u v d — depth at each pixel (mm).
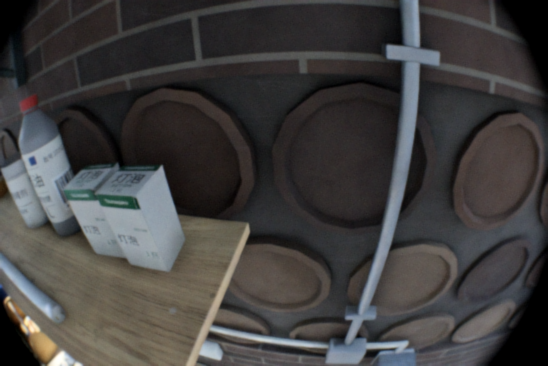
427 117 280
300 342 568
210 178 389
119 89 334
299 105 302
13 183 337
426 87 263
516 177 266
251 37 266
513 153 253
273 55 272
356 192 349
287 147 331
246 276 486
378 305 468
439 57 224
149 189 283
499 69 200
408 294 436
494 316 435
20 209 366
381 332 532
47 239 366
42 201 334
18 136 502
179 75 306
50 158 321
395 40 231
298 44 260
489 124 243
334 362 534
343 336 552
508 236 322
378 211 356
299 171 353
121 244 305
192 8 259
